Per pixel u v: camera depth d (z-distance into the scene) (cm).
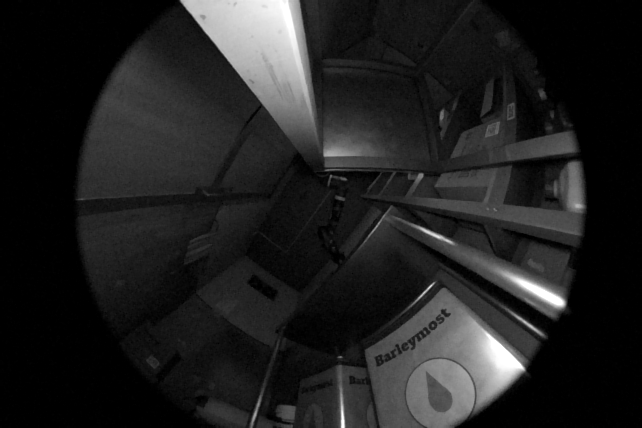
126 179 14.5
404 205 55.6
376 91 29.4
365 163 28.8
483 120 29.2
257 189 126.2
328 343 55.2
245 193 106.9
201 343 56.1
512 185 17.2
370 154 31.4
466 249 14.0
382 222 47.6
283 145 116.3
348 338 54.7
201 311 85.1
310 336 54.4
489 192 17.7
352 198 217.7
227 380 40.4
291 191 216.3
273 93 5.3
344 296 50.9
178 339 41.8
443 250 18.6
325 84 29.2
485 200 18.2
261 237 224.3
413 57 68.4
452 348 7.4
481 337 5.5
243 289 158.7
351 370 17.5
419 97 29.3
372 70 28.5
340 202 101.0
